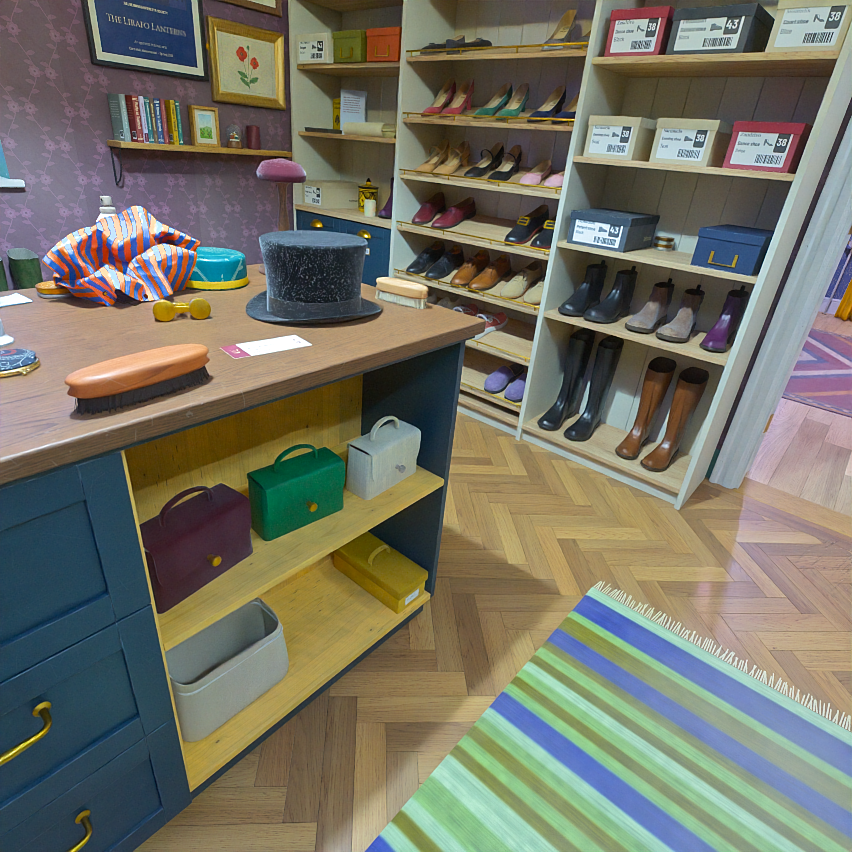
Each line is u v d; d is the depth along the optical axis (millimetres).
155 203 2634
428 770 1194
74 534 671
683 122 1789
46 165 2261
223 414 746
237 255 1230
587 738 1284
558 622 1605
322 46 2687
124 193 2517
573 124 2050
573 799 1159
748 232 1822
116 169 2458
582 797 1164
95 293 1015
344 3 2746
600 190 2304
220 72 2632
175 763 951
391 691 1360
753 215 2002
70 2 2133
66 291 1061
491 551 1867
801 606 1746
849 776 1252
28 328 902
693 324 2177
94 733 804
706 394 2300
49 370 761
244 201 2973
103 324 949
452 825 1096
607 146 1969
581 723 1317
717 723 1346
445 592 1678
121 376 658
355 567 1513
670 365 2342
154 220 1107
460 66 2584
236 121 2785
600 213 2069
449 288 2621
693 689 1429
